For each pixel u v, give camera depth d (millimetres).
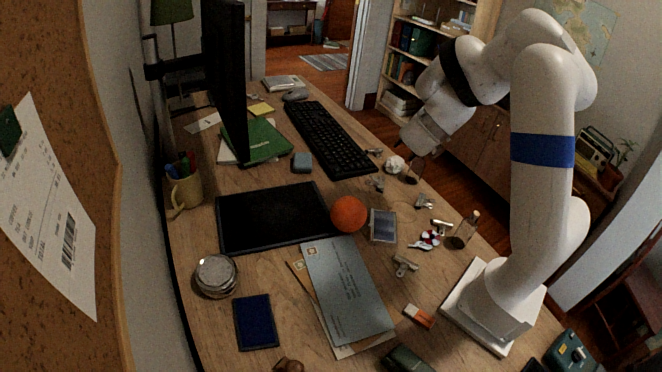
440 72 429
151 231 469
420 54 2150
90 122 216
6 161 72
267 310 447
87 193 185
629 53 865
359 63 2360
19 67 81
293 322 450
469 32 1656
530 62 222
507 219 1791
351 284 511
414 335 448
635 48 814
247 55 1833
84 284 134
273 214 615
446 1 1894
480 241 626
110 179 260
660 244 903
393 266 557
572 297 1015
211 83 634
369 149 834
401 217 662
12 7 58
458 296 495
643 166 744
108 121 321
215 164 733
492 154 1630
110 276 188
